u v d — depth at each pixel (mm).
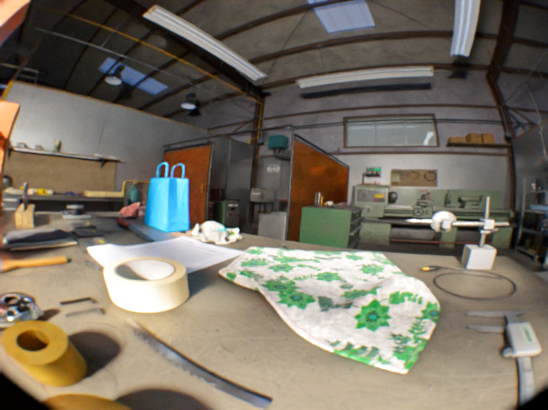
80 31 2143
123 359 78
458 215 2853
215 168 4397
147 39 3157
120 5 1579
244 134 6047
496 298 160
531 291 140
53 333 52
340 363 109
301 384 83
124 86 5264
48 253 232
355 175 4482
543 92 2119
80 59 3264
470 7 822
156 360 91
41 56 2360
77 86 4689
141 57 3849
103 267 257
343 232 1964
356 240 2332
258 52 3976
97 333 99
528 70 2032
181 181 669
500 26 1315
